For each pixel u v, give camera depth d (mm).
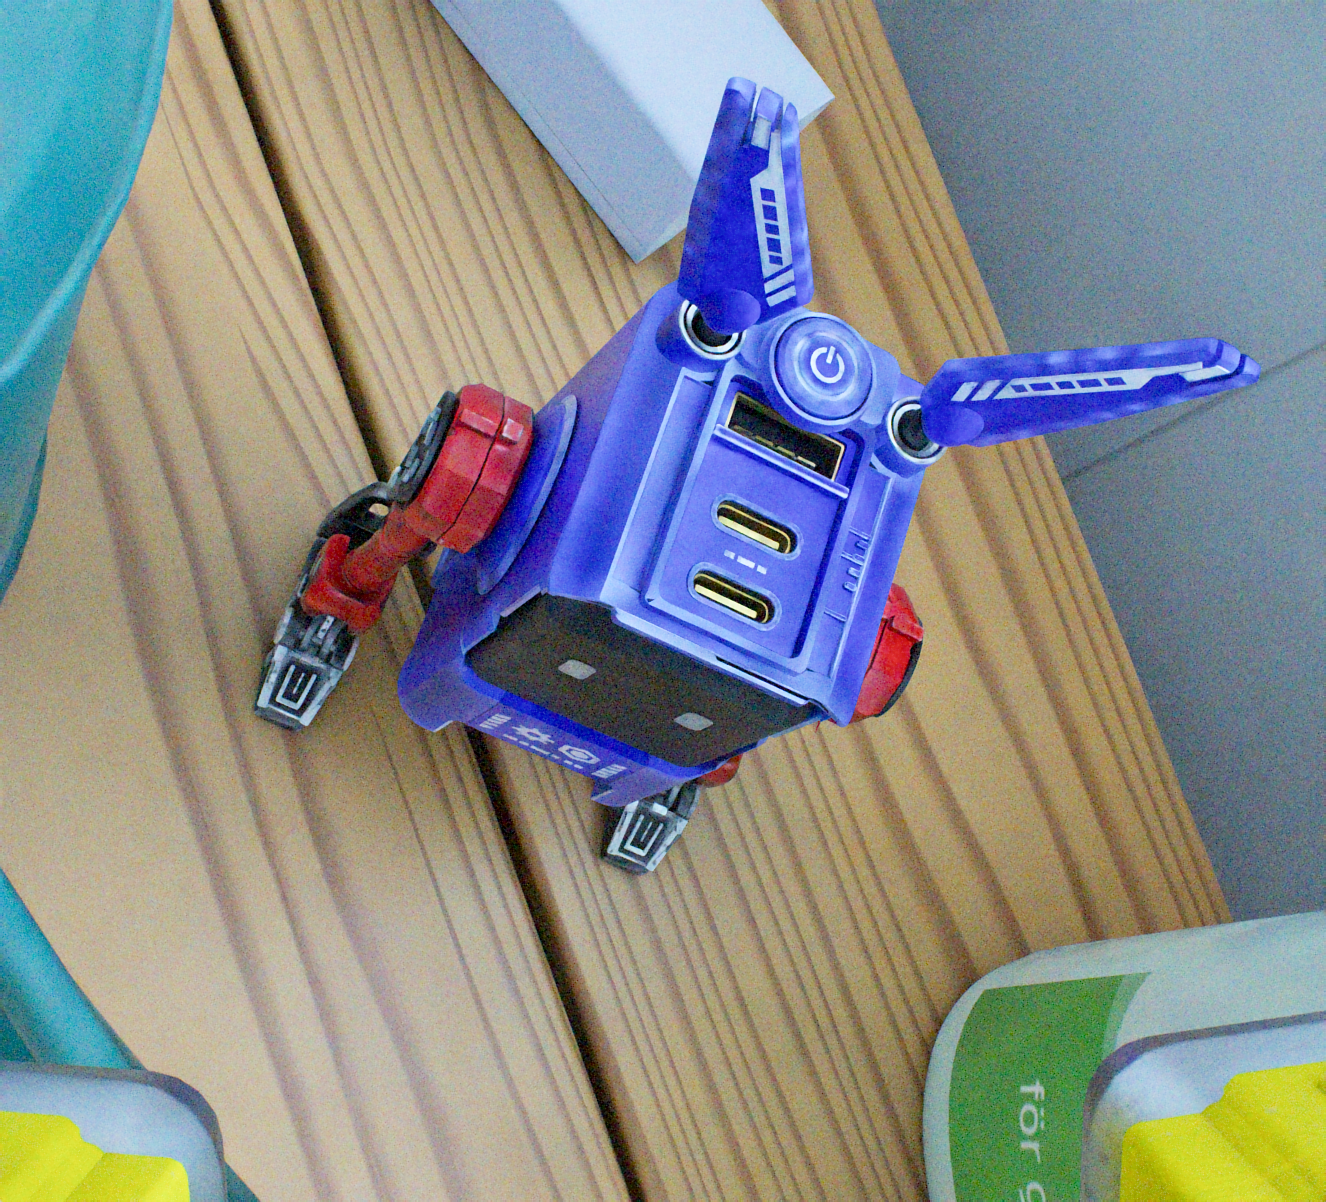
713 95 260
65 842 231
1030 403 172
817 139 298
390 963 243
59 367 168
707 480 179
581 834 256
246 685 244
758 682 176
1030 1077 238
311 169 264
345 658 242
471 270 270
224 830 239
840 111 301
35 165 126
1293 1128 88
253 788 242
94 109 131
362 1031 240
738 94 146
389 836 247
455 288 268
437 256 269
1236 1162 88
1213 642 361
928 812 278
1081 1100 227
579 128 269
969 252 305
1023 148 370
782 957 263
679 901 260
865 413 185
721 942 260
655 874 259
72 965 228
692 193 260
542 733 211
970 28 374
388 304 264
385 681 251
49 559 239
